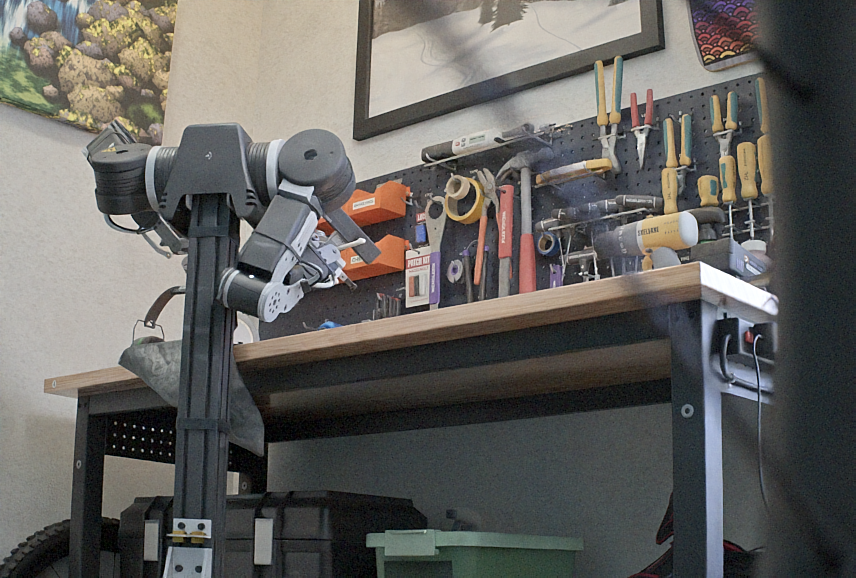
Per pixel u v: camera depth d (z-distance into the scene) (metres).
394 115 2.792
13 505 2.452
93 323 2.696
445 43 0.069
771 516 0.145
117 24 2.829
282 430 2.751
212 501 1.659
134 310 2.792
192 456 1.680
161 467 2.777
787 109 0.161
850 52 0.156
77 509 2.392
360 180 2.858
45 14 2.666
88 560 2.366
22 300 2.557
